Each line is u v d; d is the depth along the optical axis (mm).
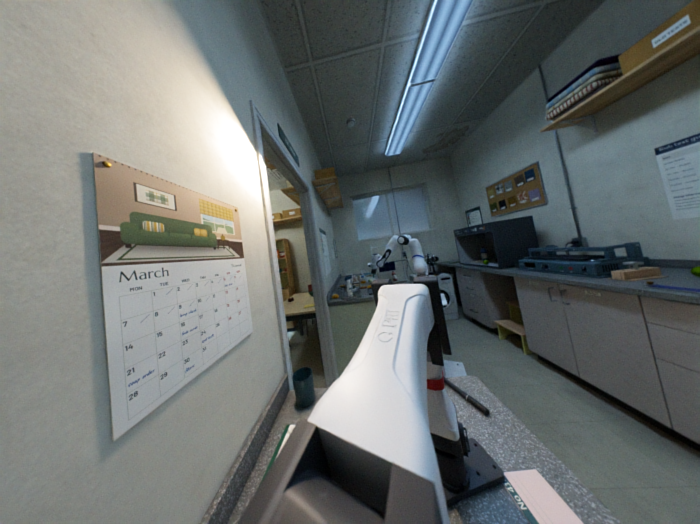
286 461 74
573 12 1324
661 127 1137
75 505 184
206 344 360
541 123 1789
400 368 108
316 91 1636
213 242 420
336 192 2293
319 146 2455
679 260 1137
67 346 195
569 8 1295
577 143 1545
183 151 381
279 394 572
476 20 1278
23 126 189
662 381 926
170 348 294
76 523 183
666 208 1165
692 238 1092
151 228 294
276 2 1040
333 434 81
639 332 978
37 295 182
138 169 289
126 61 298
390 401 89
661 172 1161
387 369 107
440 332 218
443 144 2906
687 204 1090
